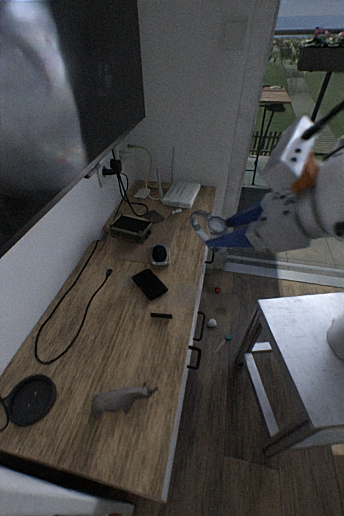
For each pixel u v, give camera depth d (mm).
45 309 685
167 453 452
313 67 2047
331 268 1620
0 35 323
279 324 803
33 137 402
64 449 459
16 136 370
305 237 267
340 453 936
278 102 1915
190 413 1041
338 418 613
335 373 690
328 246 1775
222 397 1083
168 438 468
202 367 1178
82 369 564
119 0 605
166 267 775
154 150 1132
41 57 394
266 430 897
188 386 1118
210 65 877
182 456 939
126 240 850
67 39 447
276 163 217
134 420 490
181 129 1045
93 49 529
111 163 921
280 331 785
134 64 745
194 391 1102
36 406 506
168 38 852
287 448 810
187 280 750
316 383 672
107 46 582
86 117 540
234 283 1546
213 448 955
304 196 252
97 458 449
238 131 1047
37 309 652
